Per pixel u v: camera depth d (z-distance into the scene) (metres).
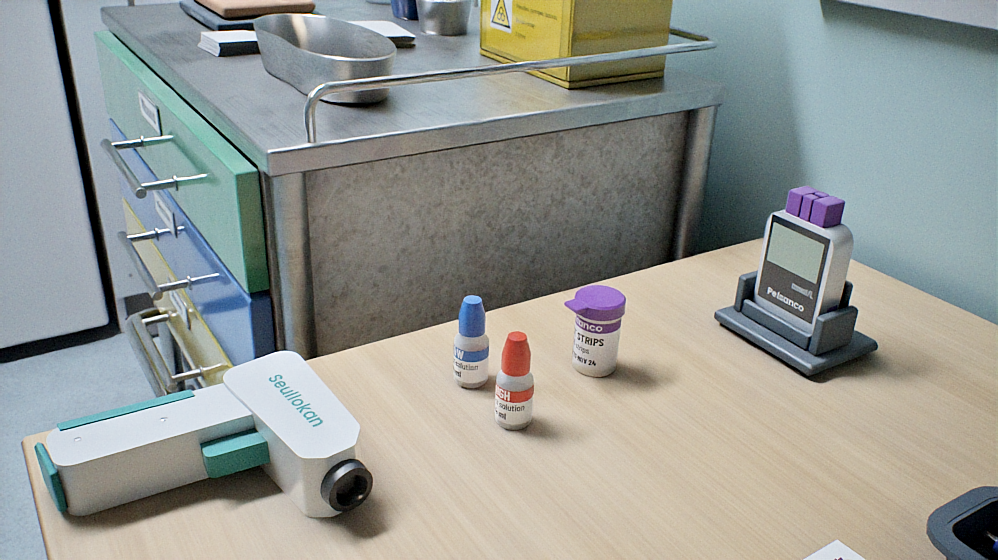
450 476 0.475
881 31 0.703
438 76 0.631
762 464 0.494
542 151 0.737
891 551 0.436
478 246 0.741
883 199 0.734
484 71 0.650
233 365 0.740
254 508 0.448
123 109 0.935
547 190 0.757
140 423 0.454
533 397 0.545
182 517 0.441
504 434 0.510
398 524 0.441
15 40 1.661
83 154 1.906
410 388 0.550
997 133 0.643
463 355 0.541
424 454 0.491
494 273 0.762
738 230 0.881
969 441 0.520
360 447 0.450
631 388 0.558
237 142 0.636
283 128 0.626
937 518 0.422
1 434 1.679
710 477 0.482
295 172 0.598
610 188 0.796
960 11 0.630
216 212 0.674
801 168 0.799
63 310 1.910
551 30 0.750
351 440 0.438
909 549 0.438
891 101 0.709
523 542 0.432
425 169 0.682
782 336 0.599
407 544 0.429
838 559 0.429
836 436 0.520
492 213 0.734
